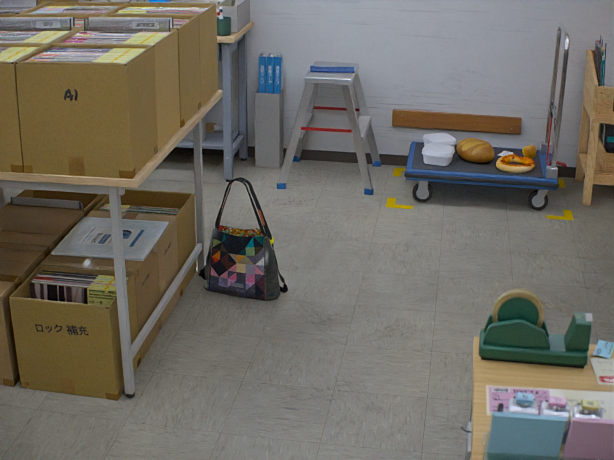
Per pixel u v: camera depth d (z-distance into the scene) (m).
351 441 2.852
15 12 3.495
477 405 1.579
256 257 3.657
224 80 4.717
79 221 3.519
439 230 4.353
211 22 3.472
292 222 4.430
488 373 1.673
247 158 5.269
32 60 2.711
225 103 4.761
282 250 4.141
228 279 3.718
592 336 3.437
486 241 4.240
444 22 4.843
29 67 2.657
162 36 2.992
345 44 4.974
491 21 4.799
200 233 3.827
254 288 3.694
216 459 2.762
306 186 4.868
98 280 3.115
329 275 3.915
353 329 3.497
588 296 3.738
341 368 3.245
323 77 4.638
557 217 4.506
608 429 1.320
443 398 3.069
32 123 2.721
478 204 4.655
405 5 4.844
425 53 4.921
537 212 4.565
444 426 2.922
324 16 4.936
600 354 1.722
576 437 1.338
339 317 3.583
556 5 4.709
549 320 3.555
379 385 3.145
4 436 2.834
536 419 1.329
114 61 2.672
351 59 4.999
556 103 4.899
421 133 5.086
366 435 2.881
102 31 3.088
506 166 4.561
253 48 5.063
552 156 4.469
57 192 3.918
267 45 5.045
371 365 3.263
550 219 4.484
